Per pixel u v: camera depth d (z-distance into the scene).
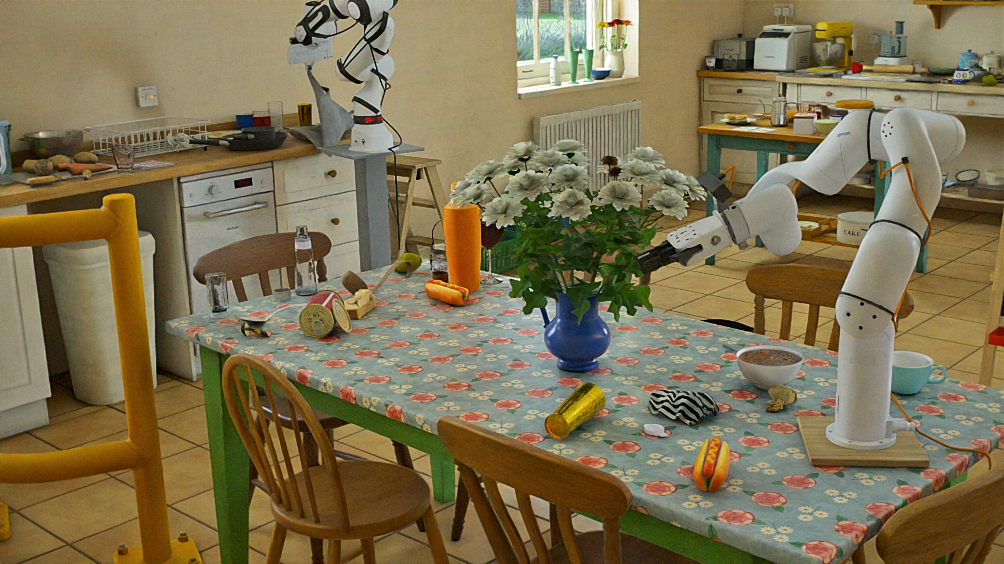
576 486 1.966
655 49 7.831
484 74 6.668
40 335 4.320
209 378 3.033
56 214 3.008
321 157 5.162
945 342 5.124
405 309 3.117
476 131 6.694
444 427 2.200
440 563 2.840
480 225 3.253
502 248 6.451
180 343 4.881
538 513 3.638
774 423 2.291
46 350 4.969
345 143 5.224
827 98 7.571
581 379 2.561
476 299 3.192
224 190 4.814
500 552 2.277
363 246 5.075
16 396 4.287
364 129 4.888
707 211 6.449
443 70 6.427
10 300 4.213
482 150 6.755
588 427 2.297
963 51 7.556
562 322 2.585
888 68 7.517
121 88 5.035
